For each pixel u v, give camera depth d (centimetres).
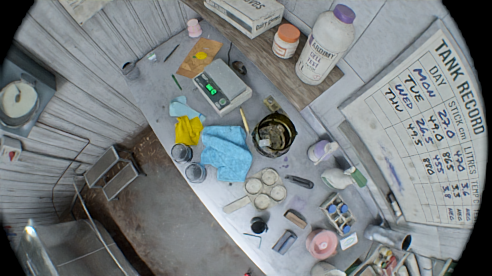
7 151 40.6
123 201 166.1
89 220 117.9
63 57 52.6
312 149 76.4
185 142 82.8
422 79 23.5
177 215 164.5
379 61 33.4
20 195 69.5
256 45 48.7
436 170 29.3
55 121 74.2
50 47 42.0
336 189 80.6
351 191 80.2
